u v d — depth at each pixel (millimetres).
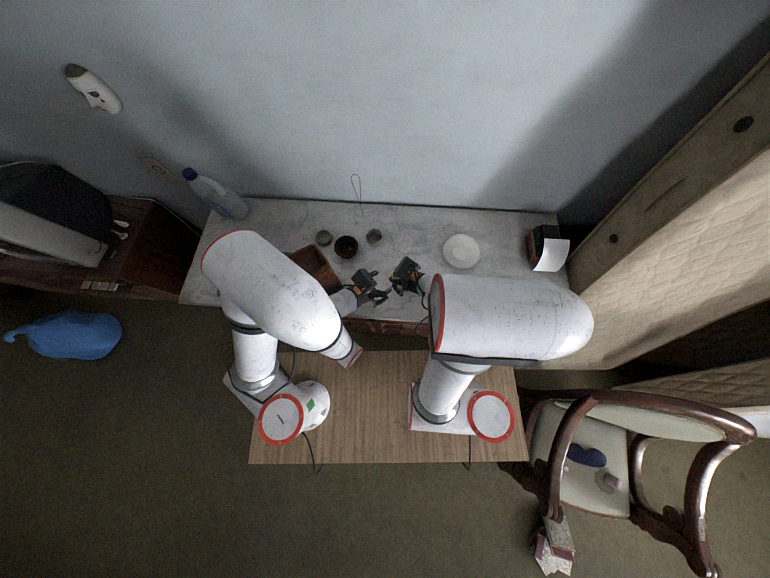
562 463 909
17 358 1692
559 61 554
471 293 305
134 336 1727
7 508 1407
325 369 832
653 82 577
